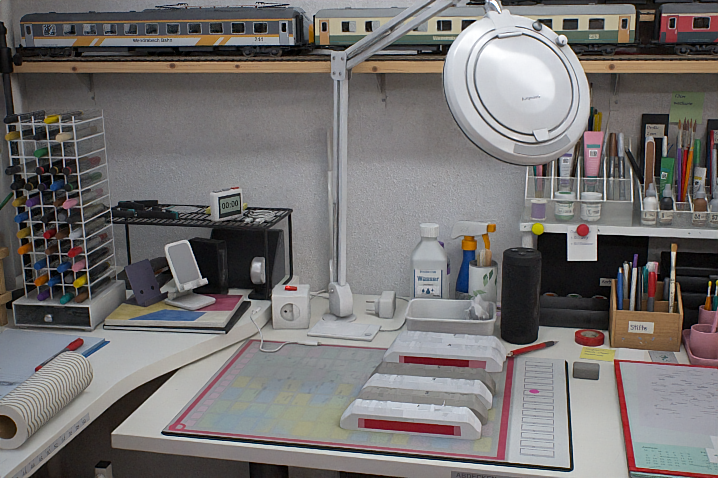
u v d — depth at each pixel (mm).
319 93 1913
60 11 1998
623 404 1387
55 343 1590
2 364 1495
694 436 1280
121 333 1660
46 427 1280
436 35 1670
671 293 1645
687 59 1586
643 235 1658
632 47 1626
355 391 1466
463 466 1227
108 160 2065
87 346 1573
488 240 1842
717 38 1564
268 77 1929
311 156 1953
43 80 2050
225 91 1959
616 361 1559
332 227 1960
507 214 1889
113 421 2247
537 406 1401
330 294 1823
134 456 2259
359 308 1899
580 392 1462
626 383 1467
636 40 1605
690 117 1752
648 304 1650
